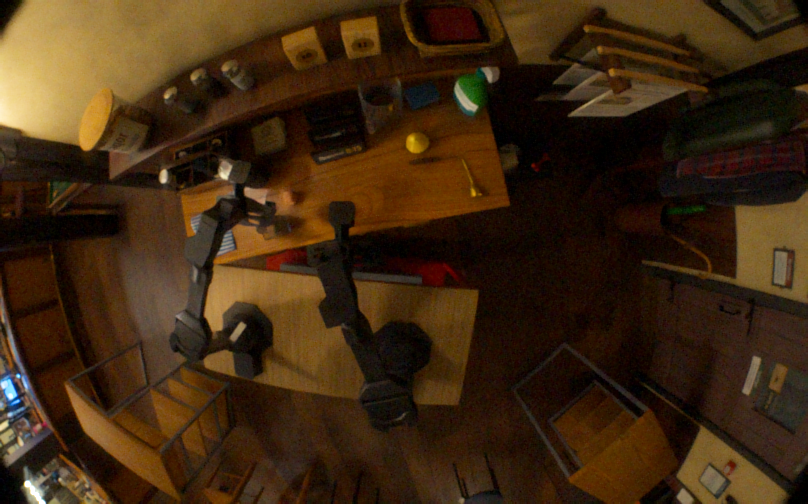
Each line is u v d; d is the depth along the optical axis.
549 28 0.568
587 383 1.899
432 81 0.823
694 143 0.679
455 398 1.002
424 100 0.796
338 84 0.470
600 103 0.720
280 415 1.872
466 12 0.421
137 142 0.428
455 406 1.882
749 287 0.792
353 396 0.993
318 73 0.464
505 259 1.791
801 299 0.398
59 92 0.222
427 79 0.808
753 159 0.485
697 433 1.010
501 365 1.858
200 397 1.587
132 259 1.738
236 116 0.471
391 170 0.847
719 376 0.956
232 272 0.943
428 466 1.940
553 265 1.802
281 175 0.841
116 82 0.342
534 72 0.872
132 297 1.767
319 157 0.802
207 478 1.966
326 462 1.923
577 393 1.905
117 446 0.866
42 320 1.259
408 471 1.943
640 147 1.555
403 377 0.750
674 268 1.453
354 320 0.490
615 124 1.697
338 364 0.980
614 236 1.794
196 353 0.535
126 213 1.702
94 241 1.710
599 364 1.886
